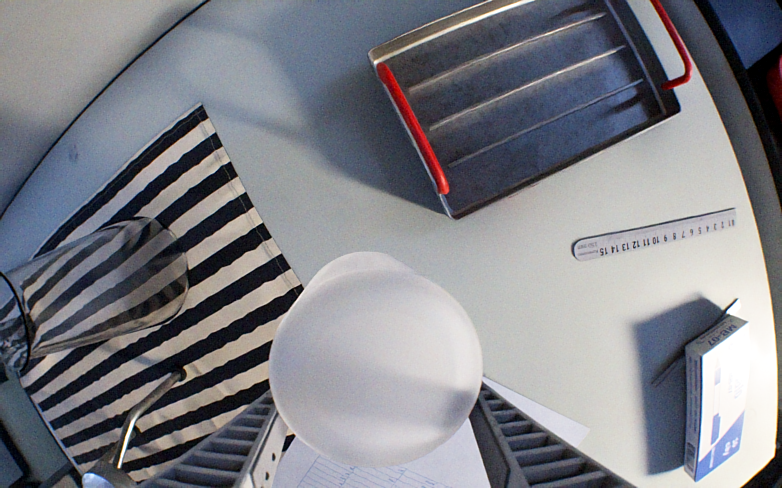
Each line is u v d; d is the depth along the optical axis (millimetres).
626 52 250
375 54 261
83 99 295
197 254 309
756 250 258
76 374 346
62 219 323
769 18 203
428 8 267
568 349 290
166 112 298
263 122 291
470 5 263
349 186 291
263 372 317
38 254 332
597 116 261
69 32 208
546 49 258
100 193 313
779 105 208
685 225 265
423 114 275
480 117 271
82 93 286
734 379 246
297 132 290
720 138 251
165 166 303
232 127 294
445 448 310
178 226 308
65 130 315
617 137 260
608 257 278
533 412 299
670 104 241
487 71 266
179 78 293
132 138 304
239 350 317
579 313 286
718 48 243
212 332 317
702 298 271
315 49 280
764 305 262
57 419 364
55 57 219
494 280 289
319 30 277
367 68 278
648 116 255
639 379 287
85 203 317
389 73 216
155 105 298
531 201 279
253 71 287
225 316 314
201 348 321
